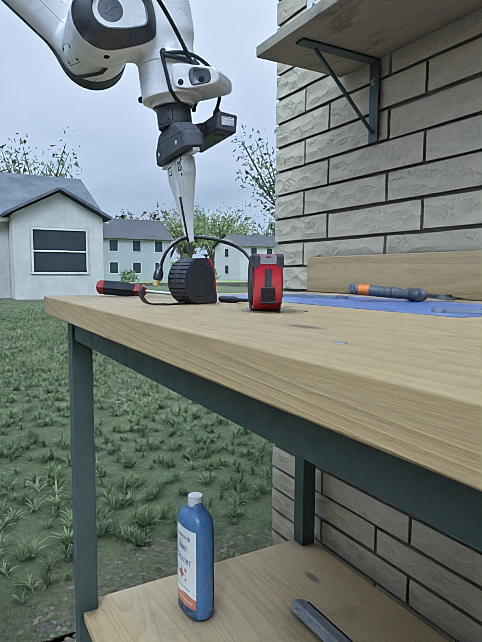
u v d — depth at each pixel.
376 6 0.922
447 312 0.640
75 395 1.046
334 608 1.111
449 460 0.210
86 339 0.946
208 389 0.508
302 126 1.408
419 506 0.283
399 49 1.104
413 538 1.127
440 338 0.384
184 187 0.767
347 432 0.264
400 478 0.294
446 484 0.267
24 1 0.749
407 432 0.229
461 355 0.304
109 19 0.683
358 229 1.235
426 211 1.060
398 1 0.904
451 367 0.264
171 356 0.468
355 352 0.314
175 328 0.458
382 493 0.307
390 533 1.202
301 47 1.090
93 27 0.681
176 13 0.728
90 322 0.726
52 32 0.776
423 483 0.280
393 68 1.120
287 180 1.480
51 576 1.555
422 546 1.106
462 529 0.260
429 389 0.218
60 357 5.658
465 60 0.968
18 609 1.440
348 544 1.317
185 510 1.080
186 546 1.064
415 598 1.131
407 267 1.082
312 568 1.262
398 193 1.123
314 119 1.363
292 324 0.485
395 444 0.235
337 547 1.355
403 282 1.093
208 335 0.402
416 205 1.082
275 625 1.057
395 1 0.904
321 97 1.333
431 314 0.607
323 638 0.999
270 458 2.573
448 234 1.017
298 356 0.300
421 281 1.052
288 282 1.497
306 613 1.053
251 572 1.244
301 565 1.275
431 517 0.276
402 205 1.115
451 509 0.265
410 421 0.227
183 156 0.753
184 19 0.737
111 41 0.694
